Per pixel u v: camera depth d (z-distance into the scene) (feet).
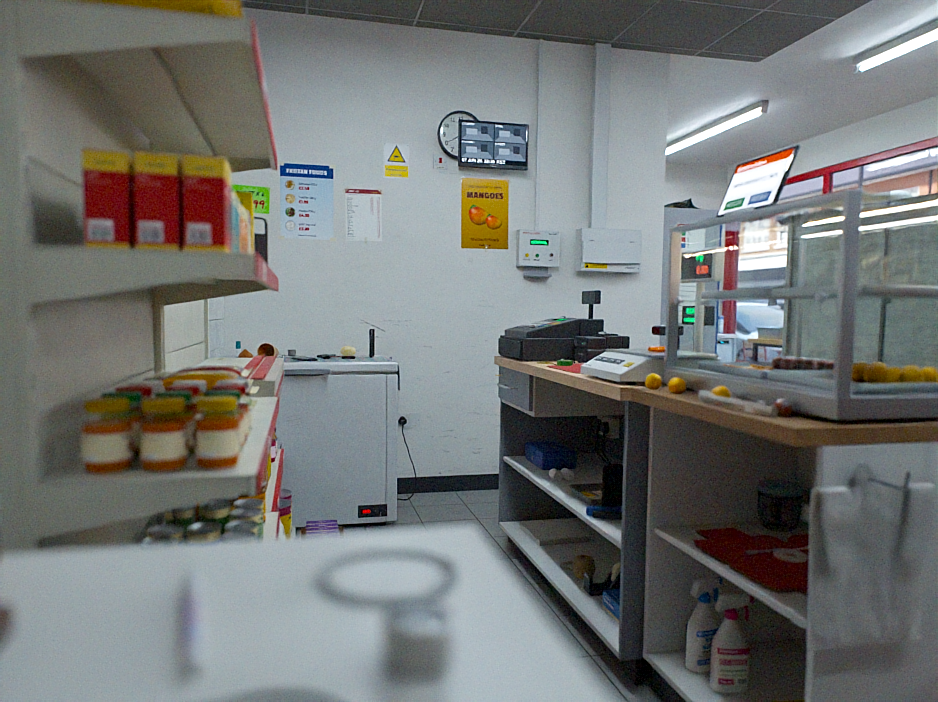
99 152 3.468
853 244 4.382
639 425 6.633
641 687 6.807
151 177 3.521
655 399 6.077
